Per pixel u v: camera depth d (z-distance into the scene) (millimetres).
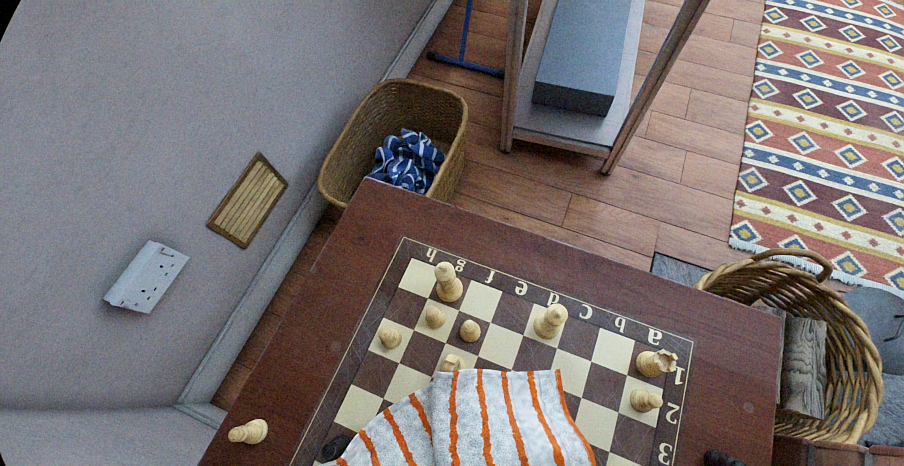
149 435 803
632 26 1489
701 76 1572
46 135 589
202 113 821
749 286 976
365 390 454
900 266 1221
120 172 708
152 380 929
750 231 1286
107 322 778
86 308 731
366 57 1322
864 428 744
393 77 1517
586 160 1425
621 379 449
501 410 413
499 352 466
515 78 1096
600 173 1401
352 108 1347
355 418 442
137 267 776
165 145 769
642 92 1015
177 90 755
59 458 590
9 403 651
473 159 1442
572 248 517
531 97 1361
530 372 452
